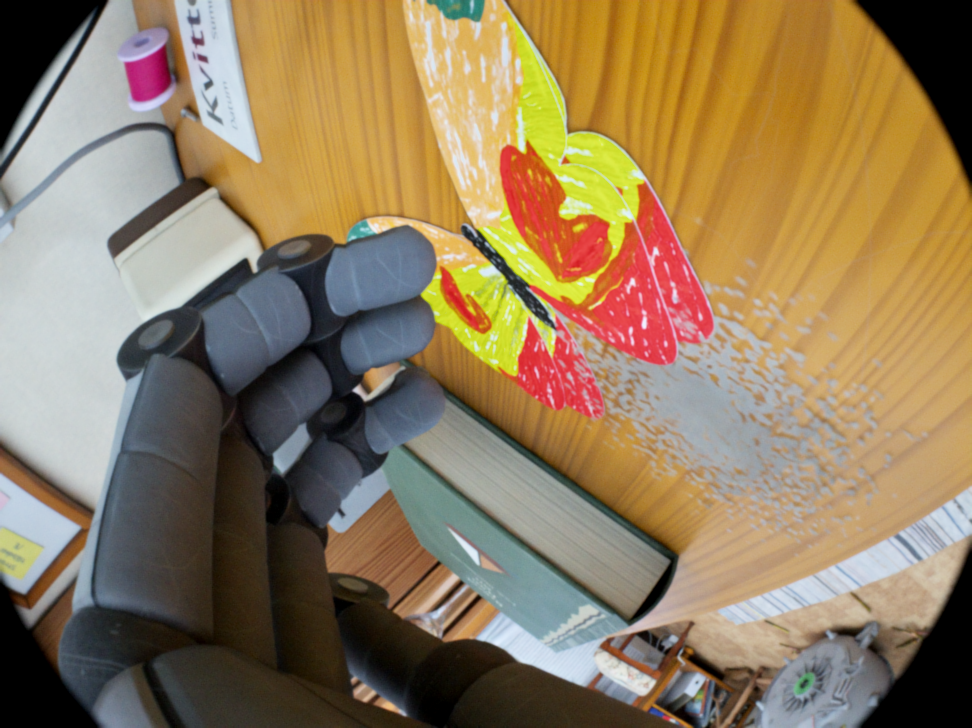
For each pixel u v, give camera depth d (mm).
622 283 93
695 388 96
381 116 110
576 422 142
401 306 76
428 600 443
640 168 73
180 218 252
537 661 2494
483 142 93
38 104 172
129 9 186
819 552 93
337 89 113
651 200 75
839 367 65
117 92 228
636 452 129
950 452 50
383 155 121
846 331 60
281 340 57
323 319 63
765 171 56
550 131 79
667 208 74
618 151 73
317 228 185
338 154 136
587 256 95
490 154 94
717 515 118
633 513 153
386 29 86
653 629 2547
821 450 78
